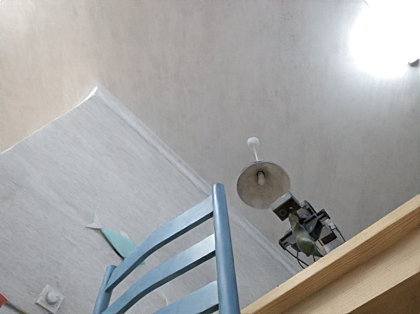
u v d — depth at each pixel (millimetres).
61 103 2553
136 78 2467
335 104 2524
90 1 2263
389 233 614
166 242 720
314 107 2536
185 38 2350
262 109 2547
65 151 1747
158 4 2265
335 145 2658
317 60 2397
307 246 720
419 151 2668
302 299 683
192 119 2588
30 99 2544
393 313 696
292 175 2772
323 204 2880
